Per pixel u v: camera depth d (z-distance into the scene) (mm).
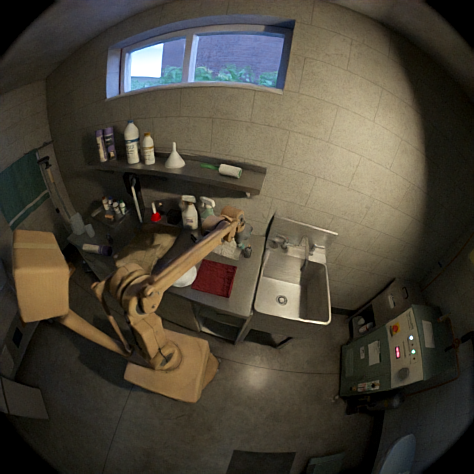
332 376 1188
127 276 298
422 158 539
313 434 735
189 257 362
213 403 985
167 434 673
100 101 724
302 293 1251
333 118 627
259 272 1039
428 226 759
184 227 1163
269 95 637
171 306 1079
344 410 880
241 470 464
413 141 513
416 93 333
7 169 432
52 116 772
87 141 970
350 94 515
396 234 903
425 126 420
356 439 566
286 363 1315
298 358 1353
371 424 654
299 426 823
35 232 204
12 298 669
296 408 970
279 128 739
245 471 455
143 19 315
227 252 1068
